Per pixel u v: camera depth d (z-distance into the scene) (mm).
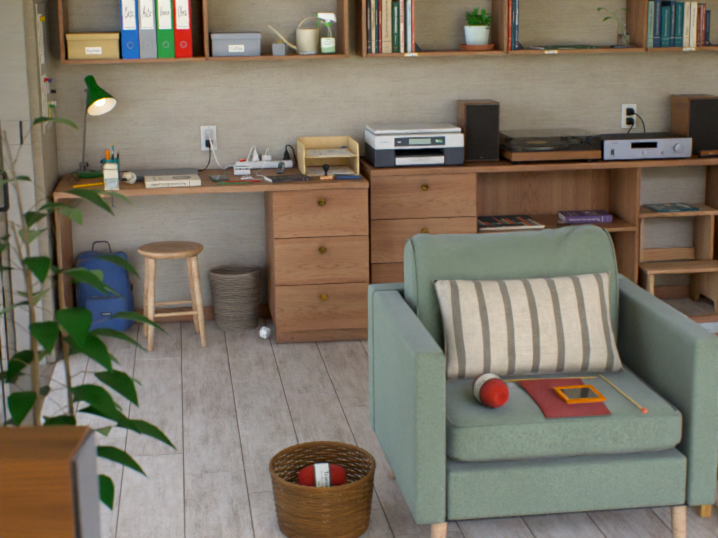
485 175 6488
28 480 2160
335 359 5730
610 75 6492
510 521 3967
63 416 2903
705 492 3625
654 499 3612
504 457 3535
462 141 6048
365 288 5934
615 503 3598
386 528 3928
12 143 5488
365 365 5632
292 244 5846
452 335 3854
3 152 5490
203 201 6341
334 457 4131
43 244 5631
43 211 5602
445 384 3467
